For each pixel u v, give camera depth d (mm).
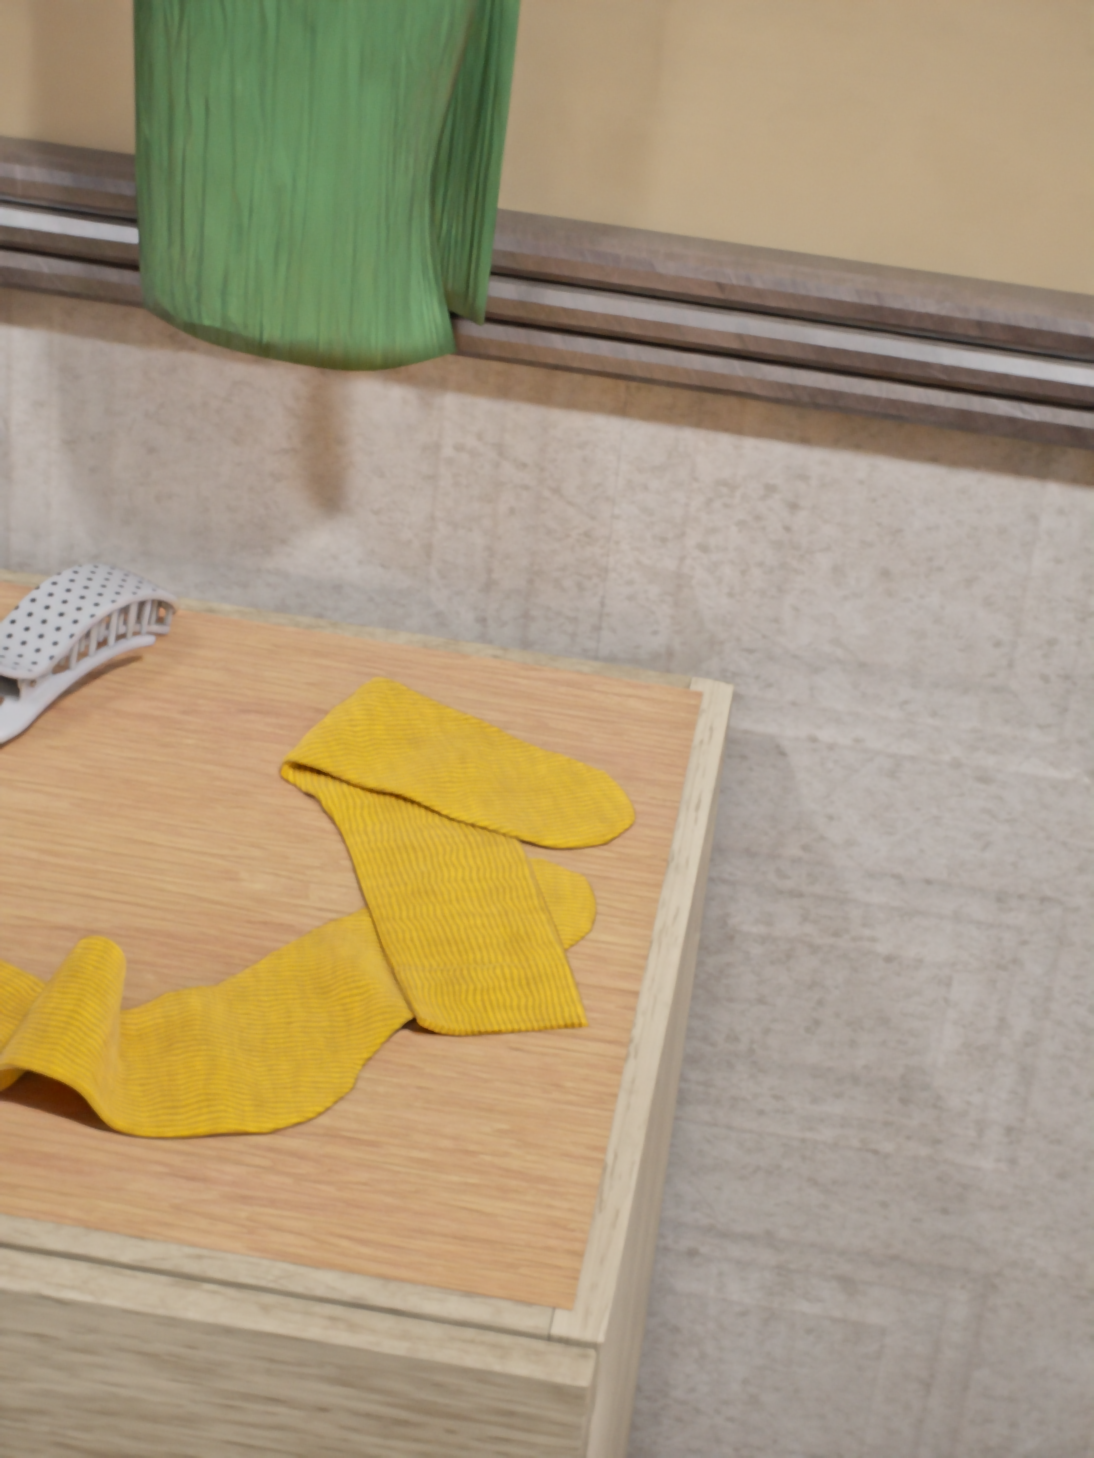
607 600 1513
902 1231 1674
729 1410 1751
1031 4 1344
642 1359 1741
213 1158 1220
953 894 1567
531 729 1452
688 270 1402
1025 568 1474
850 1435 1748
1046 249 1397
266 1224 1195
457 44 1302
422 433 1483
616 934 1344
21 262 1444
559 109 1396
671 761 1442
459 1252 1192
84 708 1437
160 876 1349
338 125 1304
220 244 1340
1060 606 1482
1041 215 1389
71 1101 1238
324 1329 1160
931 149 1382
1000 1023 1601
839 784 1545
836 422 1451
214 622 1497
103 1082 1226
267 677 1466
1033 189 1384
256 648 1484
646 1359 1741
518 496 1492
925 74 1366
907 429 1448
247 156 1318
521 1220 1208
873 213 1400
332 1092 1250
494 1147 1238
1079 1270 1670
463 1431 1169
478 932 1328
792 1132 1652
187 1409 1182
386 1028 1273
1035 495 1456
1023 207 1389
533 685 1479
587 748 1444
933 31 1356
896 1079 1626
